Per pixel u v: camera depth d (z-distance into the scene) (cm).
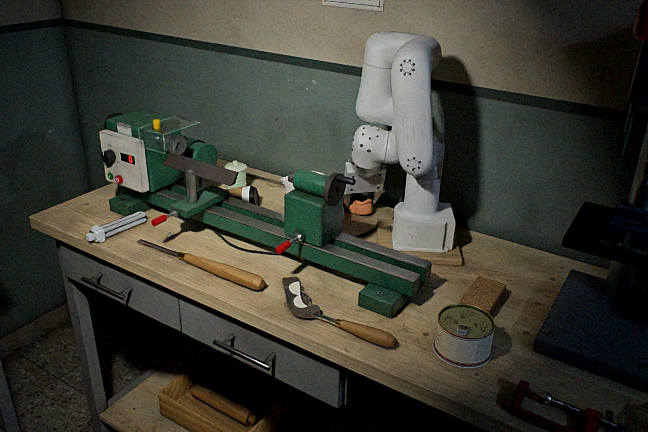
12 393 214.6
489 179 148.3
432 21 141.6
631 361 104.6
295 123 175.1
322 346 112.0
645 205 112.4
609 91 126.3
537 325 118.3
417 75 116.6
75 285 164.8
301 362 120.2
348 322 114.3
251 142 187.3
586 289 124.9
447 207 145.0
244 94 181.7
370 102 132.1
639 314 117.3
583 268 138.3
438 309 122.3
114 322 253.1
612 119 128.0
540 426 94.6
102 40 208.0
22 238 225.2
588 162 133.9
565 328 112.7
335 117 166.6
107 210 158.9
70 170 235.3
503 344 112.7
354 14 152.0
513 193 146.3
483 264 138.8
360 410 189.8
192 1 179.5
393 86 119.8
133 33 198.3
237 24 173.4
